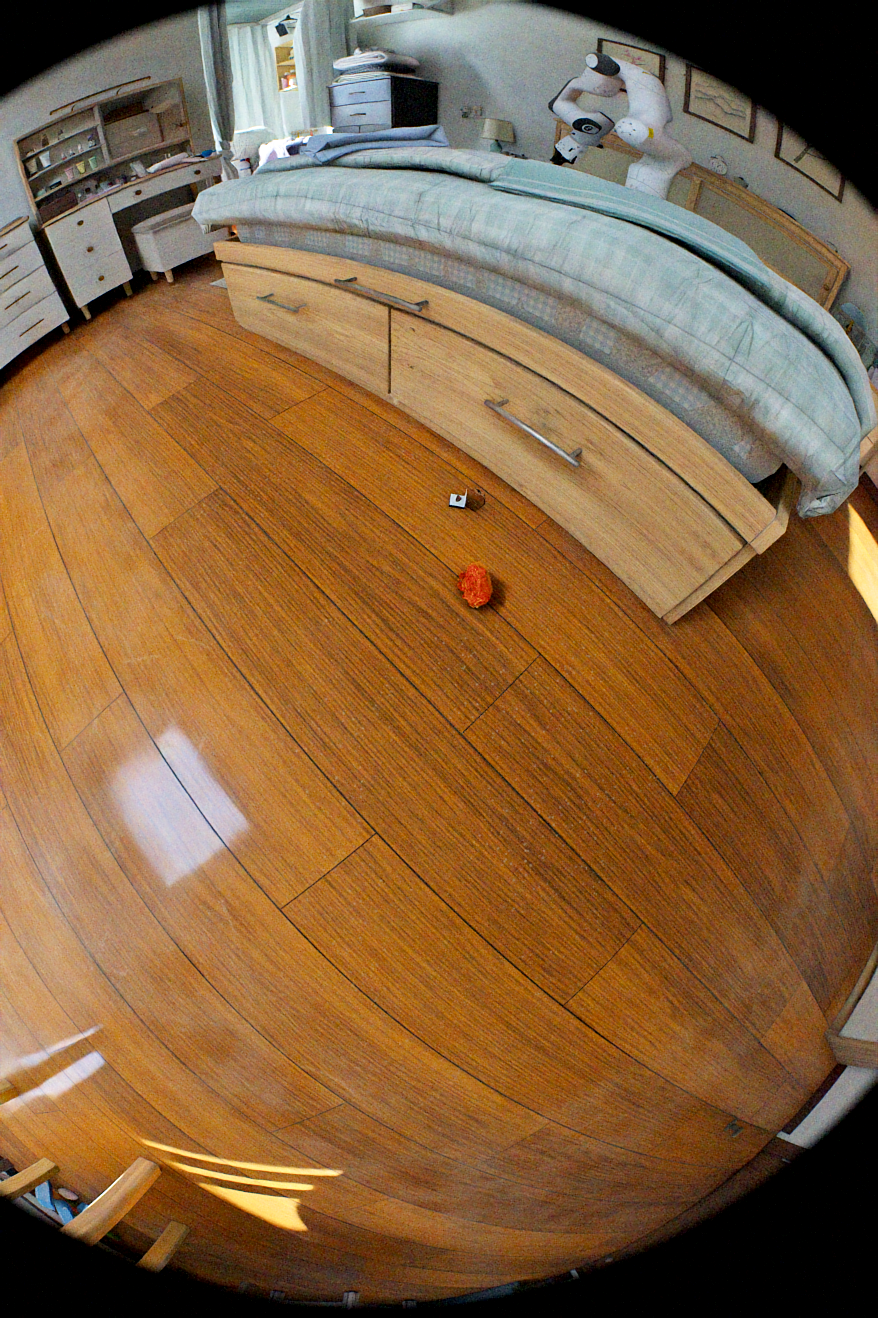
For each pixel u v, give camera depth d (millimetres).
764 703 653
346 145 422
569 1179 244
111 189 783
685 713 659
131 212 1156
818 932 417
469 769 644
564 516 749
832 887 456
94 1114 321
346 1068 452
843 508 900
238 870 590
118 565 801
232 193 562
